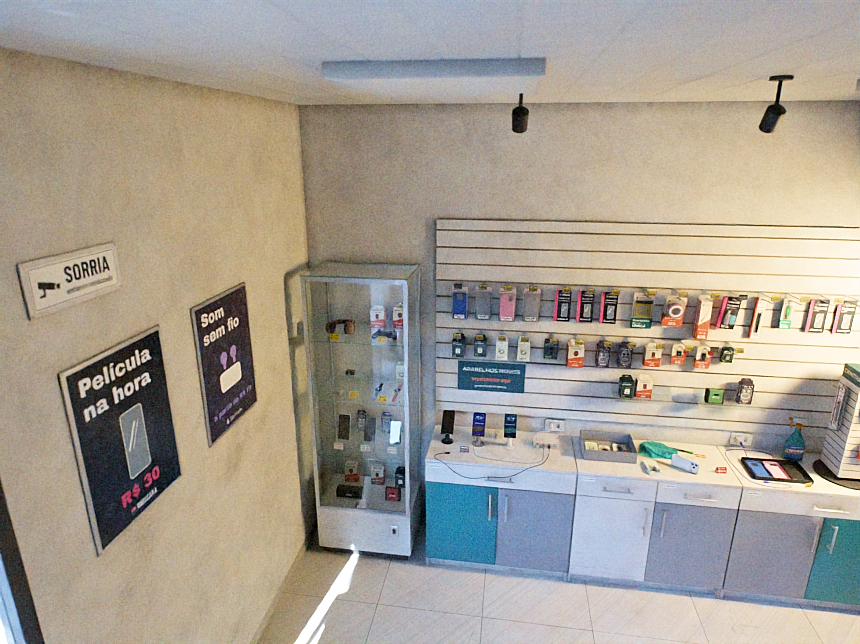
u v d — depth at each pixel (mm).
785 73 1728
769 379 3134
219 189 2305
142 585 1924
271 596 3035
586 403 3342
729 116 2786
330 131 3104
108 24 1061
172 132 1973
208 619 2378
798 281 2954
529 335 3268
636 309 3102
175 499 2095
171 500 2070
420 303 3329
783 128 2766
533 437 3339
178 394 2083
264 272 2762
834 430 2957
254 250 2643
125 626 1845
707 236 2967
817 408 3142
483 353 3267
